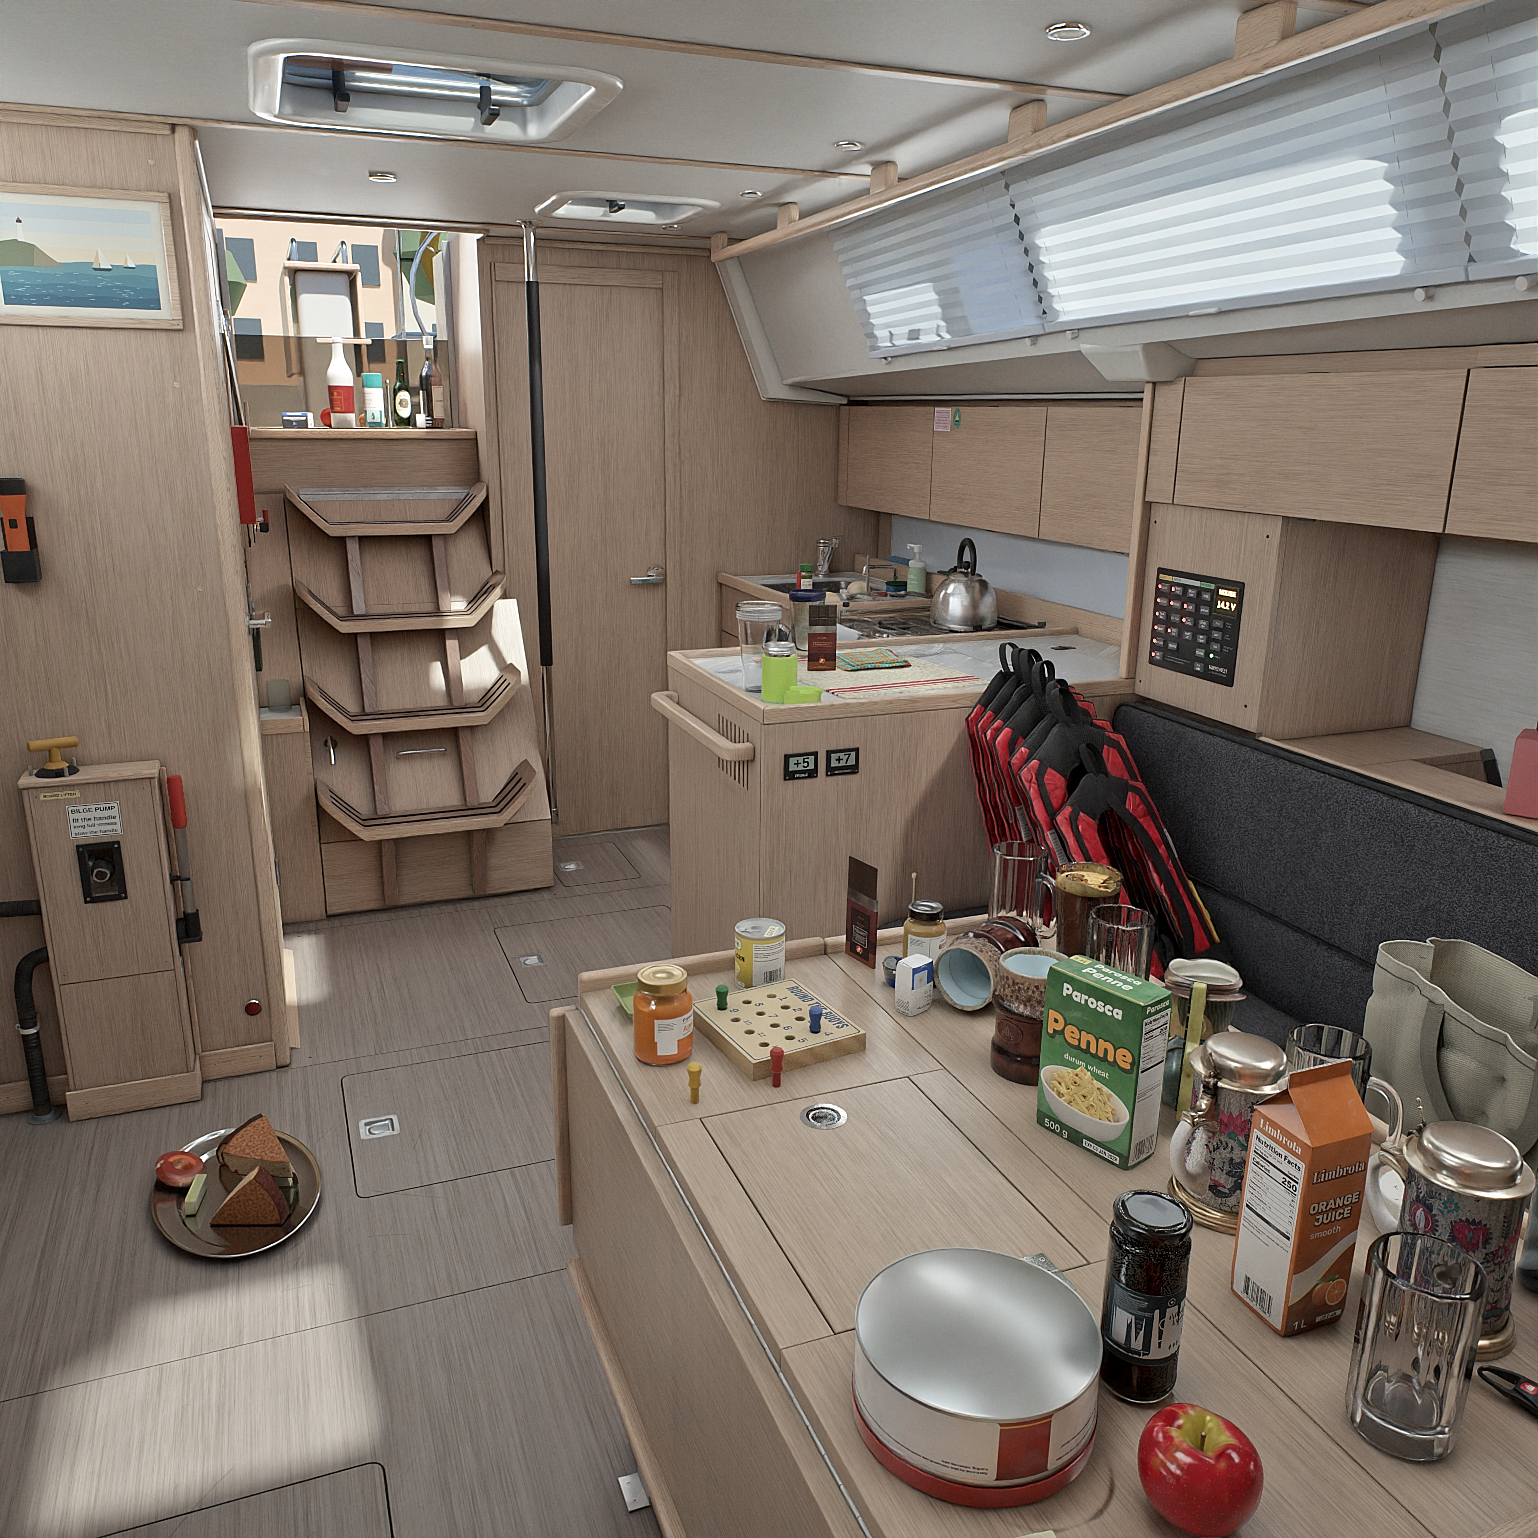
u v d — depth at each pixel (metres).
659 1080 1.465
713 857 2.795
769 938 1.664
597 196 3.053
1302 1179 1.027
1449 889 1.943
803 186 2.952
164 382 2.459
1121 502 3.027
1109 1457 0.943
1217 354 2.382
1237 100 1.890
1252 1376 1.024
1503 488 1.855
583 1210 1.684
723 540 4.402
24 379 2.373
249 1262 2.242
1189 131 2.010
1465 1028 1.528
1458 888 1.928
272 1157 2.413
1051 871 2.261
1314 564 2.343
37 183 2.302
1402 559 2.420
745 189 3.000
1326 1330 1.077
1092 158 2.262
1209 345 2.341
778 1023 1.554
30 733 2.533
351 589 3.921
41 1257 2.249
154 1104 2.725
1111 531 3.073
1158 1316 0.965
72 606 2.502
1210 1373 1.026
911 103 2.145
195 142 2.419
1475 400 1.884
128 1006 2.659
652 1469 1.399
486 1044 3.017
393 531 3.947
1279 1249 1.058
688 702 2.861
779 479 4.420
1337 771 2.176
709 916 2.862
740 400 4.294
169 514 2.522
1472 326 1.821
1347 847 2.123
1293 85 1.788
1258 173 1.928
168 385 2.463
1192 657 2.540
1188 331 2.262
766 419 4.345
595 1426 1.889
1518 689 2.317
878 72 1.924
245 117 2.303
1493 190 1.584
